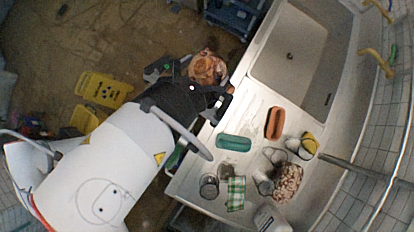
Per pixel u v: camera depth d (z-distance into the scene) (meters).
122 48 1.580
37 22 1.620
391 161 0.311
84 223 0.078
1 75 1.237
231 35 1.582
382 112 0.431
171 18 1.593
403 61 0.357
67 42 1.592
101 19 1.600
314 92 0.923
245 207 0.682
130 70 1.569
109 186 0.103
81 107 1.252
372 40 0.575
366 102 0.526
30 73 1.579
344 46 0.761
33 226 0.529
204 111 0.226
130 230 1.490
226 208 0.682
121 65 1.572
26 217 0.469
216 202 0.684
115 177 0.108
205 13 1.342
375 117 0.462
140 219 1.499
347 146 0.543
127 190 0.114
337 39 0.866
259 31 0.713
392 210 0.220
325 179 0.572
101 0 1.615
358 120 0.540
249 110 0.702
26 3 1.655
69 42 1.591
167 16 1.594
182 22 1.590
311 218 0.509
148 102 0.148
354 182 0.431
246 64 0.707
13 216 0.361
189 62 0.303
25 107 1.557
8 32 1.632
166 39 1.582
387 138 0.365
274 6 0.720
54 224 0.063
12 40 1.618
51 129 1.543
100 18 1.601
